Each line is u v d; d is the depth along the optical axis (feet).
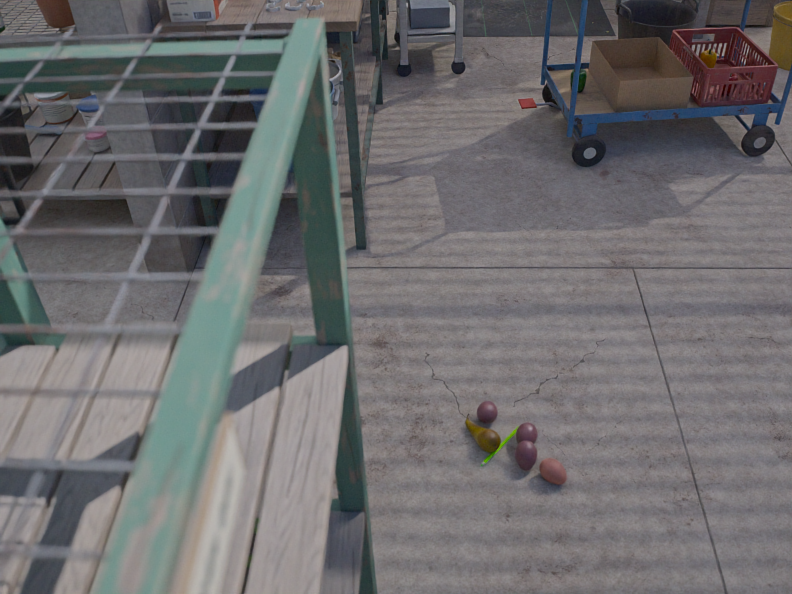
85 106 9.902
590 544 6.228
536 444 7.012
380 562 6.178
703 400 7.325
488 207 9.850
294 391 3.345
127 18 7.077
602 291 8.561
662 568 6.038
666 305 8.352
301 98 2.289
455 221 9.645
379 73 11.459
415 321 8.299
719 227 9.379
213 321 1.542
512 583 5.999
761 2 13.608
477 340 8.050
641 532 6.290
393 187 10.270
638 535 6.270
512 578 6.031
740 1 13.619
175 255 8.768
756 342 7.880
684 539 6.223
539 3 15.042
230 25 7.474
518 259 9.036
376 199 10.071
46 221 9.972
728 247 9.078
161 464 1.280
